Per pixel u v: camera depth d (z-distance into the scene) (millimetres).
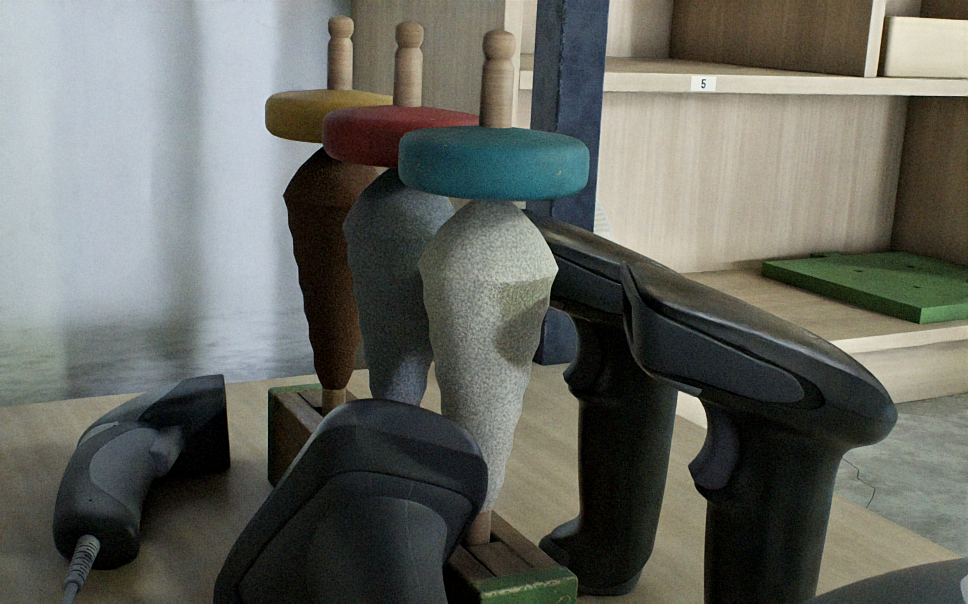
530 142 445
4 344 1310
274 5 1362
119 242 1342
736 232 1741
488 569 481
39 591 560
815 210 1803
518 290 460
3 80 1248
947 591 202
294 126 587
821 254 1790
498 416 480
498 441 486
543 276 465
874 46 1321
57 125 1283
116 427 667
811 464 440
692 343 411
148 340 1383
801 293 1622
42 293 1316
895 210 1878
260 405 827
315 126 583
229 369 1437
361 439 432
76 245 1321
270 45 1370
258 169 1397
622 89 1176
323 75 1408
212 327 1416
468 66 1165
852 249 1857
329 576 429
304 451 449
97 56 1286
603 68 914
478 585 464
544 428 810
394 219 530
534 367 945
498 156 435
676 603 579
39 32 1254
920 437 1390
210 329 1415
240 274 1417
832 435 429
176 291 1385
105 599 555
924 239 1834
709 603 465
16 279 1300
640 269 450
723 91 1234
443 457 445
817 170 1786
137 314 1370
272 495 467
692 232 1703
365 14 1364
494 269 456
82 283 1334
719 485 452
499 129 460
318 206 602
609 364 554
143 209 1346
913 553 647
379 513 429
